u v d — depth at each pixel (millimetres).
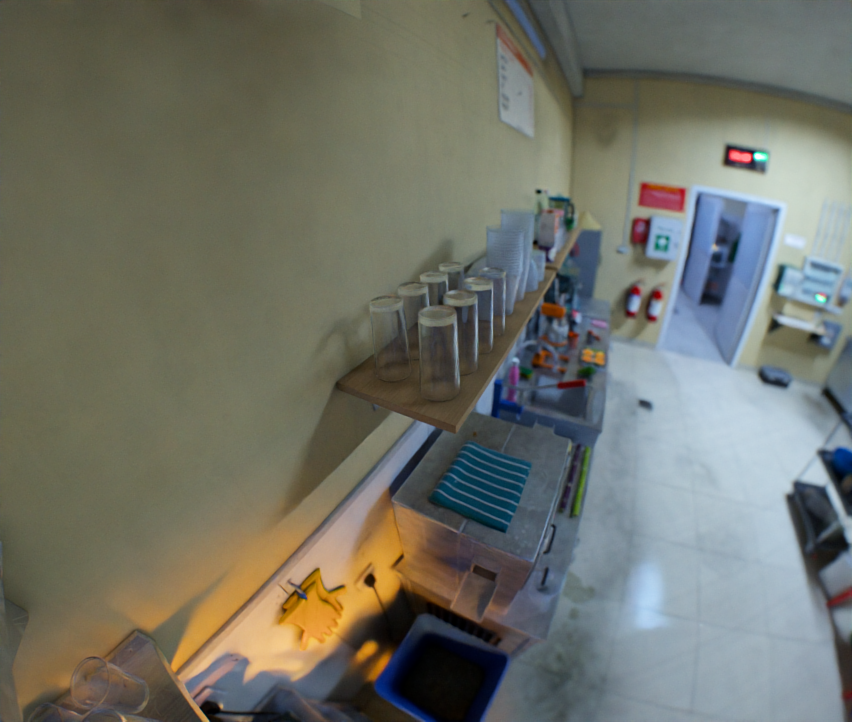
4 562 134
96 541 231
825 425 1885
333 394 584
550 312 1790
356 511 711
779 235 2162
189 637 336
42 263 173
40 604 157
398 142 578
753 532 1349
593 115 2768
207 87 257
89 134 176
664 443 2241
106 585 234
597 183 3115
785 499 1449
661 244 2905
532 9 1153
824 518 1103
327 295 520
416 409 503
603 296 3673
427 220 742
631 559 1476
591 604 1298
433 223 770
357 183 515
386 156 560
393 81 513
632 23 1418
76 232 194
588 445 1488
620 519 1736
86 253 208
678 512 1668
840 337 2020
